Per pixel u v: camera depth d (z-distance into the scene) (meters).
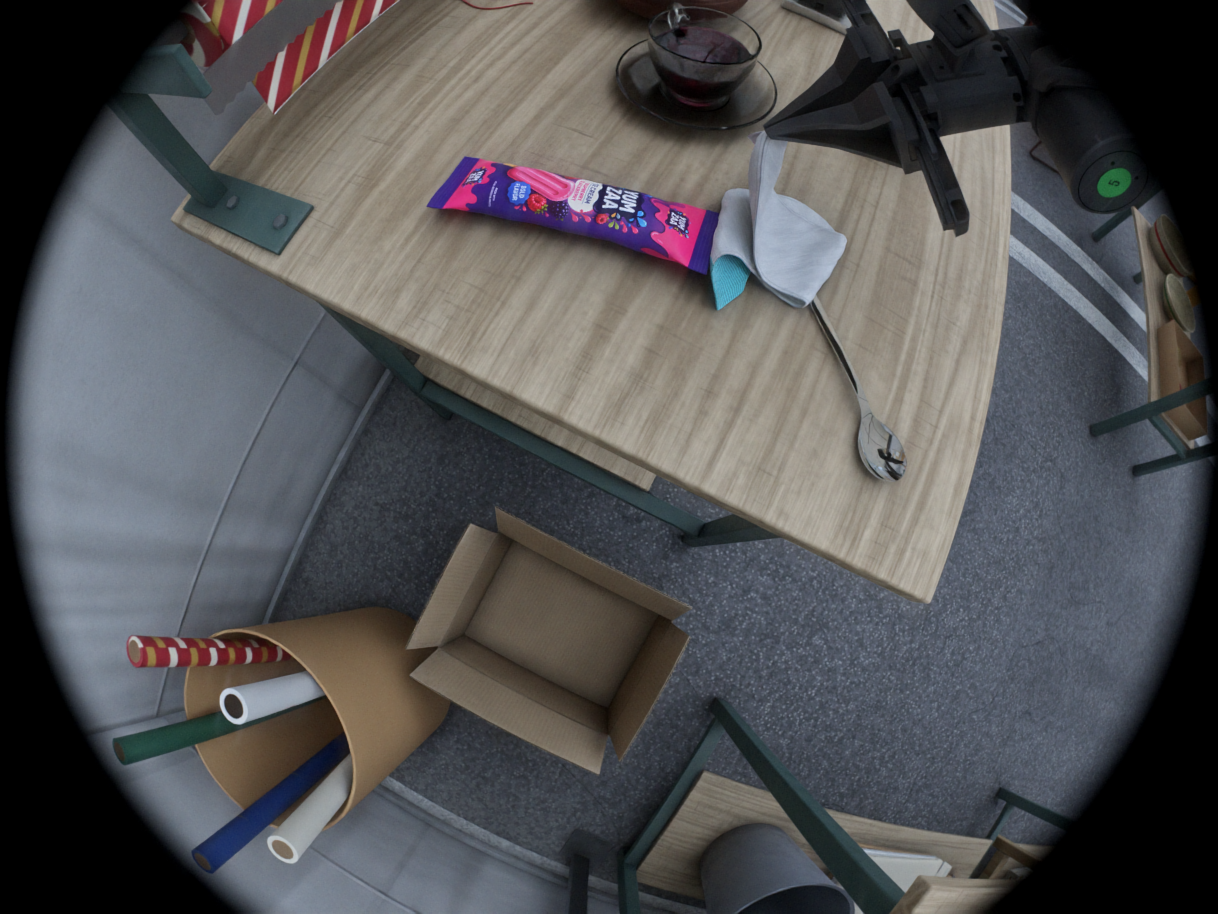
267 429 0.866
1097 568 1.133
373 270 0.354
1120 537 1.152
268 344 0.777
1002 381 1.256
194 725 0.550
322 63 0.291
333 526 1.156
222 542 0.834
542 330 0.344
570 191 0.332
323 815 0.480
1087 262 1.378
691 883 0.888
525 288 0.350
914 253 0.364
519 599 1.125
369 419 1.213
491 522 1.166
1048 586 1.127
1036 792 0.976
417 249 0.357
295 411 0.934
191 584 0.766
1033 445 1.217
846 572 1.146
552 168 0.373
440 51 0.411
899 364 0.343
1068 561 1.141
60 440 0.396
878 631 1.114
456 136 0.382
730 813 0.932
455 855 0.896
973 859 0.857
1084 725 1.016
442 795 1.020
